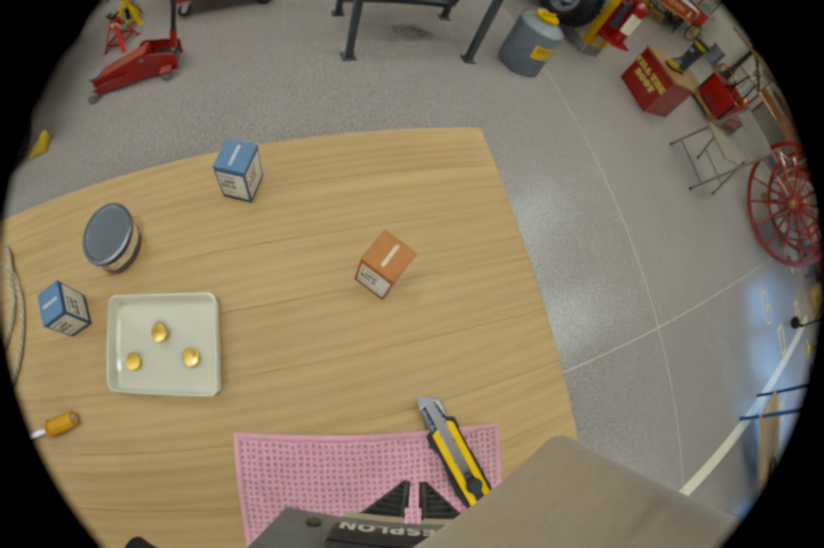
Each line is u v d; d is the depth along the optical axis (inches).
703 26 160.79
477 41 69.23
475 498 15.37
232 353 15.58
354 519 4.71
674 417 60.43
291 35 66.21
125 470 12.01
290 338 16.51
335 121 61.10
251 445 14.38
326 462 15.01
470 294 19.42
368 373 16.92
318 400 15.96
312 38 67.10
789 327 91.86
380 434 16.03
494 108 71.90
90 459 11.43
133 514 11.28
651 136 88.59
